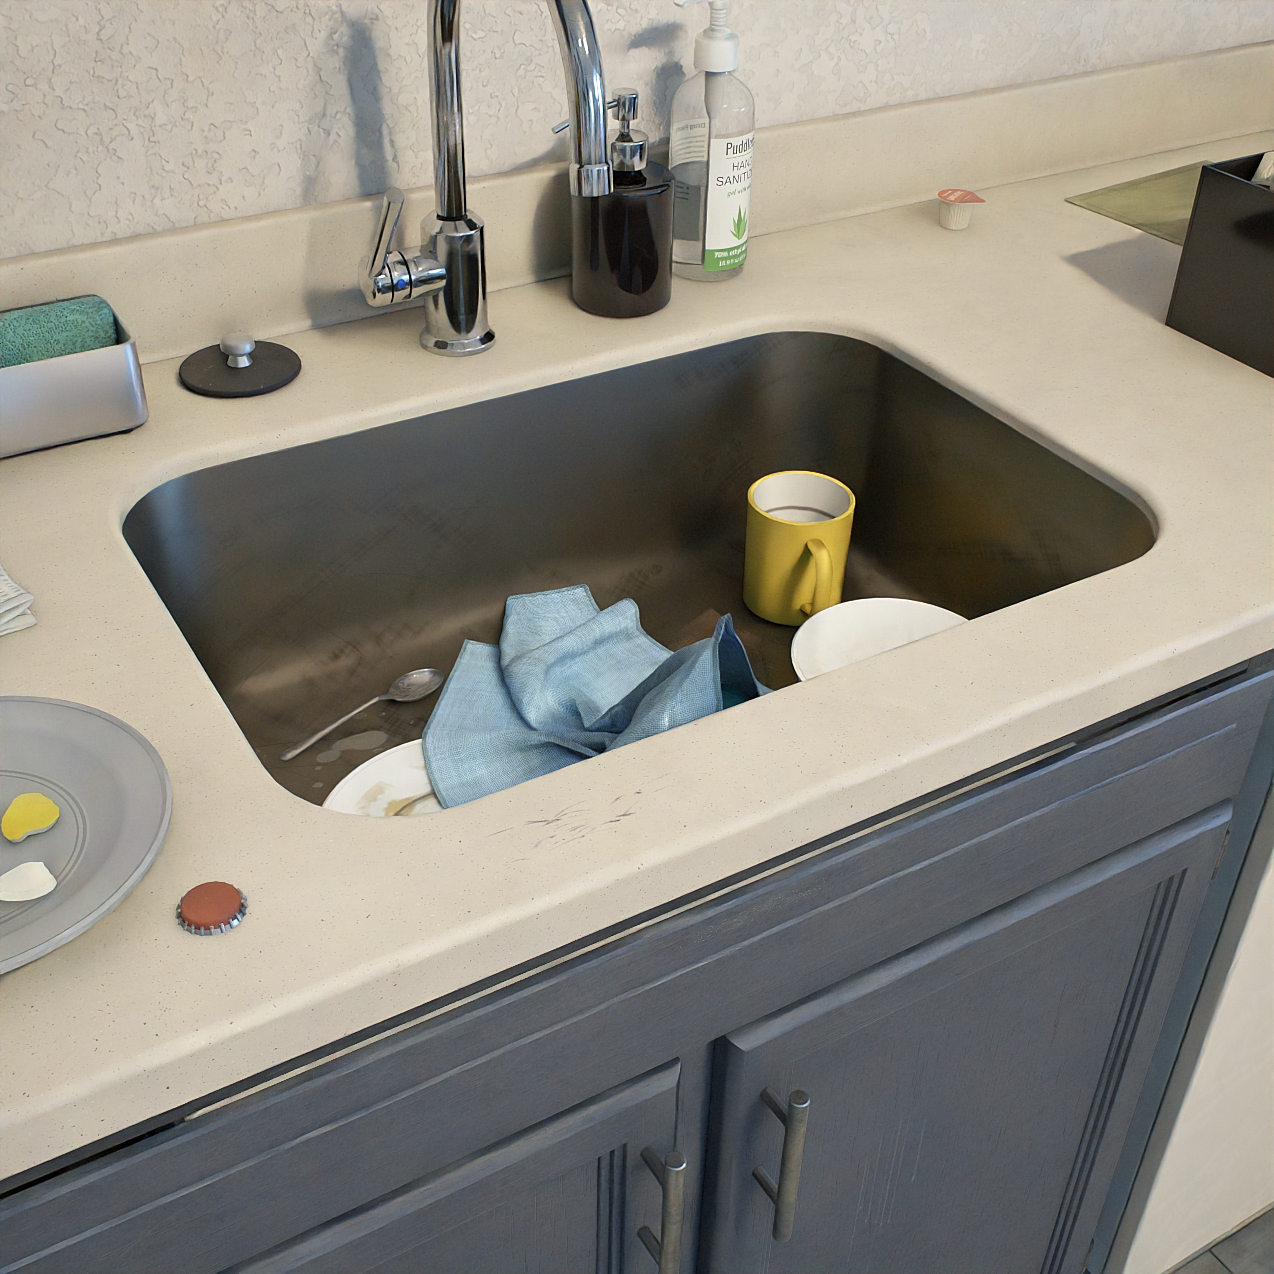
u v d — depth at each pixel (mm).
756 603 1225
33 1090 608
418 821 739
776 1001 876
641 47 1233
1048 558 1110
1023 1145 1178
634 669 1167
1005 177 1488
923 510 1219
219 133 1095
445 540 1166
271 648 1131
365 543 1131
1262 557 948
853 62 1347
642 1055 834
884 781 787
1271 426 1090
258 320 1166
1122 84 1506
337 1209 764
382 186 1179
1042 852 941
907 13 1350
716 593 1260
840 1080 977
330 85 1118
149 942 672
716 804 753
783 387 1260
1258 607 904
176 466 1020
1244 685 973
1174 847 1030
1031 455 1097
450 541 1169
